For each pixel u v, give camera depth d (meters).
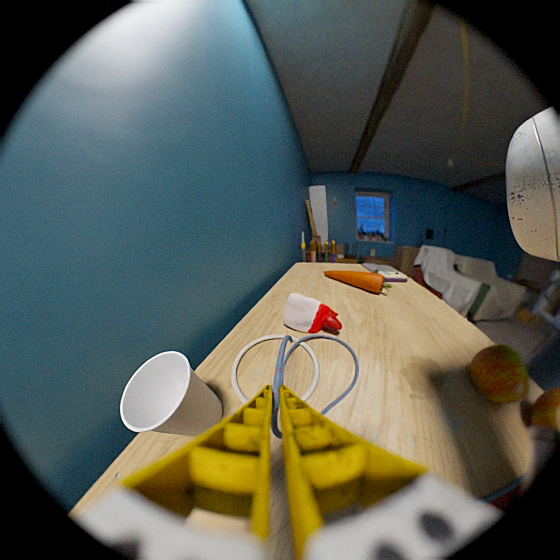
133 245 0.078
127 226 0.065
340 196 2.297
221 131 0.138
